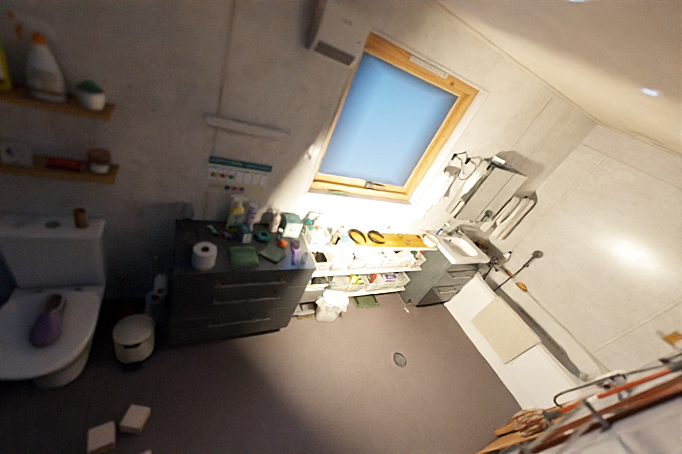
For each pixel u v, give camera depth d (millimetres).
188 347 1859
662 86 1019
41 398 1409
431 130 2124
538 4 853
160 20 1054
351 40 1255
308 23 1241
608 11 705
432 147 2230
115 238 1578
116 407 1490
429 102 1944
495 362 2762
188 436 1510
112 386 1552
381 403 2070
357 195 2168
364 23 1229
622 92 1335
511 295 3212
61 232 1304
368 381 2168
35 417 1350
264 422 1693
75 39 1003
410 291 2976
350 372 2168
